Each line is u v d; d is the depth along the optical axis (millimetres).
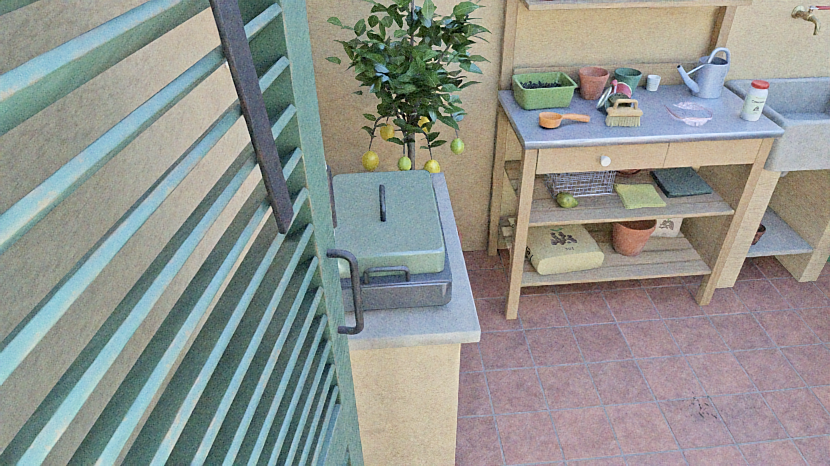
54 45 426
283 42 448
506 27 2056
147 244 580
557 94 2008
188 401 331
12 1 216
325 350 638
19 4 224
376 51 1949
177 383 361
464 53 1728
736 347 2193
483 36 2123
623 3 1890
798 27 2183
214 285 354
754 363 2124
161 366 300
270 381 511
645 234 2259
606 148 1891
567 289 2495
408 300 1232
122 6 548
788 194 2527
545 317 2355
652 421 1930
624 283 2519
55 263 413
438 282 1212
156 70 628
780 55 2249
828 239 2350
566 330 2292
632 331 2278
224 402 381
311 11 2022
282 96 476
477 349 2219
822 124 1951
